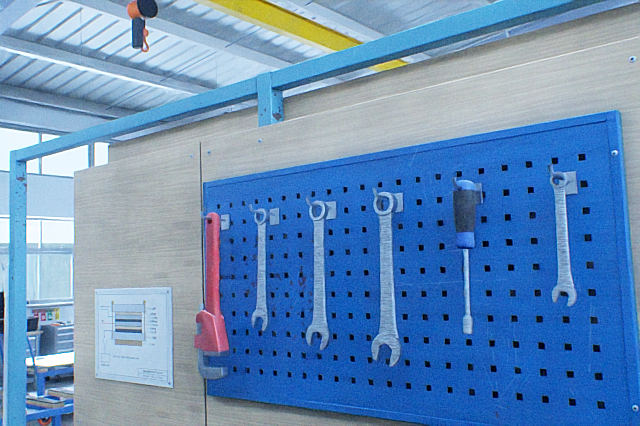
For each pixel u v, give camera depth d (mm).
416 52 1164
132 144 1727
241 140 1379
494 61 1081
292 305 1239
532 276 946
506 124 1003
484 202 998
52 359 7258
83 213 1760
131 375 1582
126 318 1607
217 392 1359
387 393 1094
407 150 1090
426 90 1096
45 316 9927
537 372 935
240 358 1322
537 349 936
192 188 1475
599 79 918
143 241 1583
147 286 1565
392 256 1051
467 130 1044
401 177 1096
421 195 1070
